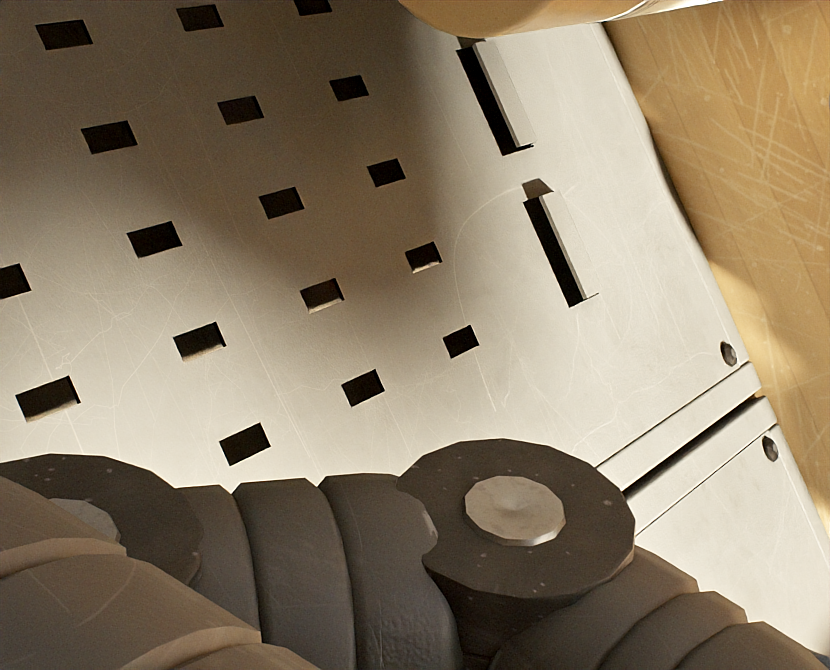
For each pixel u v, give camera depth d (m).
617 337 0.539
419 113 0.493
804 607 0.576
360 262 0.446
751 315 0.607
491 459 0.141
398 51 0.496
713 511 0.549
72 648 0.079
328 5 0.476
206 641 0.087
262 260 0.415
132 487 0.132
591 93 0.583
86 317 0.363
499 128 0.687
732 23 0.585
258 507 0.132
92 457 0.135
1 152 0.360
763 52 0.582
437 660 0.128
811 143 0.580
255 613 0.125
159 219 0.391
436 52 0.512
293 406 0.405
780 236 0.594
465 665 0.131
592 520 0.135
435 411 0.449
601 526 0.134
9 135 0.363
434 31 0.515
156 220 0.390
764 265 0.600
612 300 0.545
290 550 0.128
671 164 0.610
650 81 0.607
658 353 0.557
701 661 0.123
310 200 0.438
